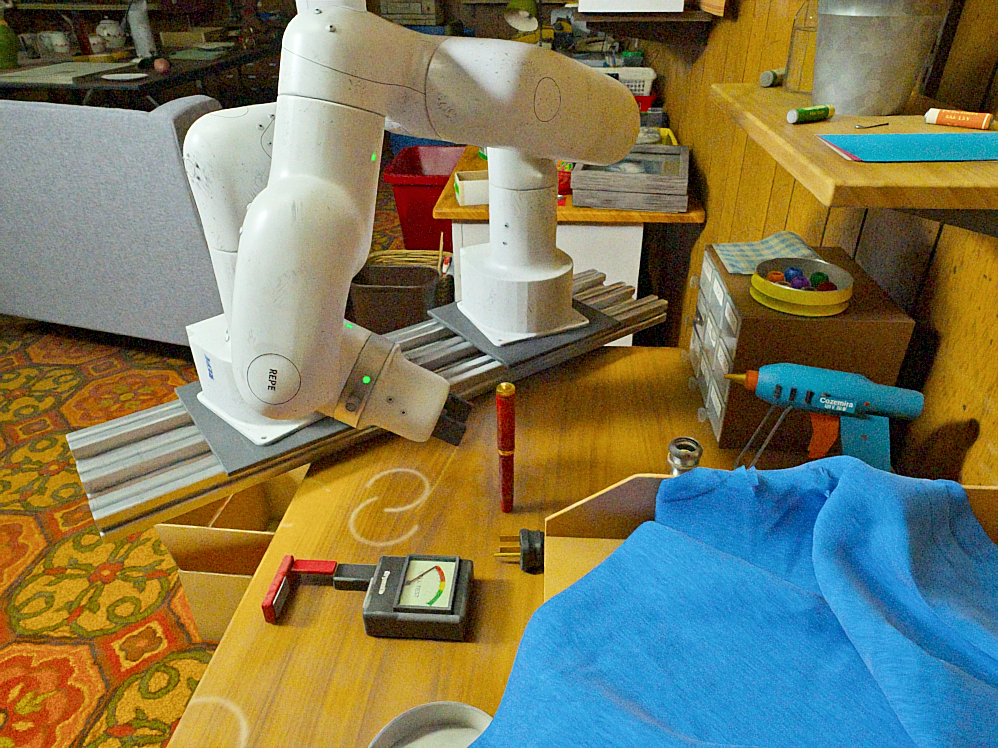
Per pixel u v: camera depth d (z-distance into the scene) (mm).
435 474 663
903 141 473
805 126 526
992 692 358
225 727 445
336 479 657
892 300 651
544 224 783
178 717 1217
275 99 5392
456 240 1670
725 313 678
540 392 789
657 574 443
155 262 1838
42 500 1709
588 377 817
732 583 425
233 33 5194
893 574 430
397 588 511
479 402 771
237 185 564
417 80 534
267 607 502
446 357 808
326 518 611
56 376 2220
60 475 1791
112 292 1972
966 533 453
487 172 1687
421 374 561
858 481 439
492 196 781
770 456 685
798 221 996
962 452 589
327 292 470
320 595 537
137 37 3387
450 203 1647
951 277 613
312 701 460
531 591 539
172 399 2100
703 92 1676
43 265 1990
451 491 641
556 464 675
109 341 2424
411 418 536
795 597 415
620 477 658
